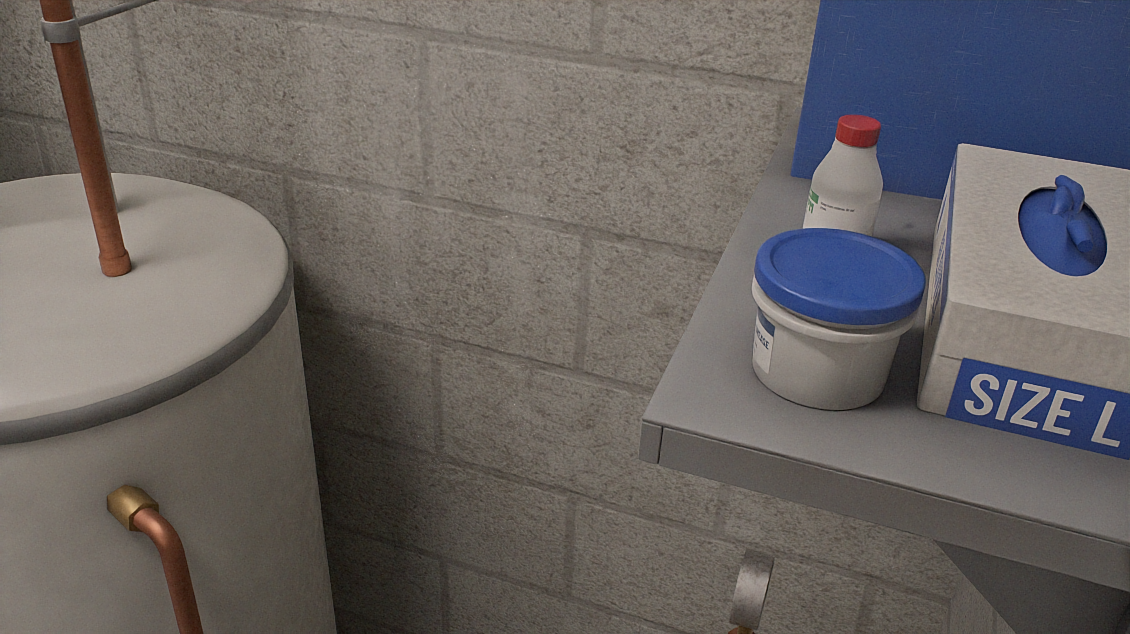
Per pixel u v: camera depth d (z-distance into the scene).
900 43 0.715
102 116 1.309
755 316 0.605
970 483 0.480
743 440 0.502
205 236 1.064
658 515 1.307
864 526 1.196
